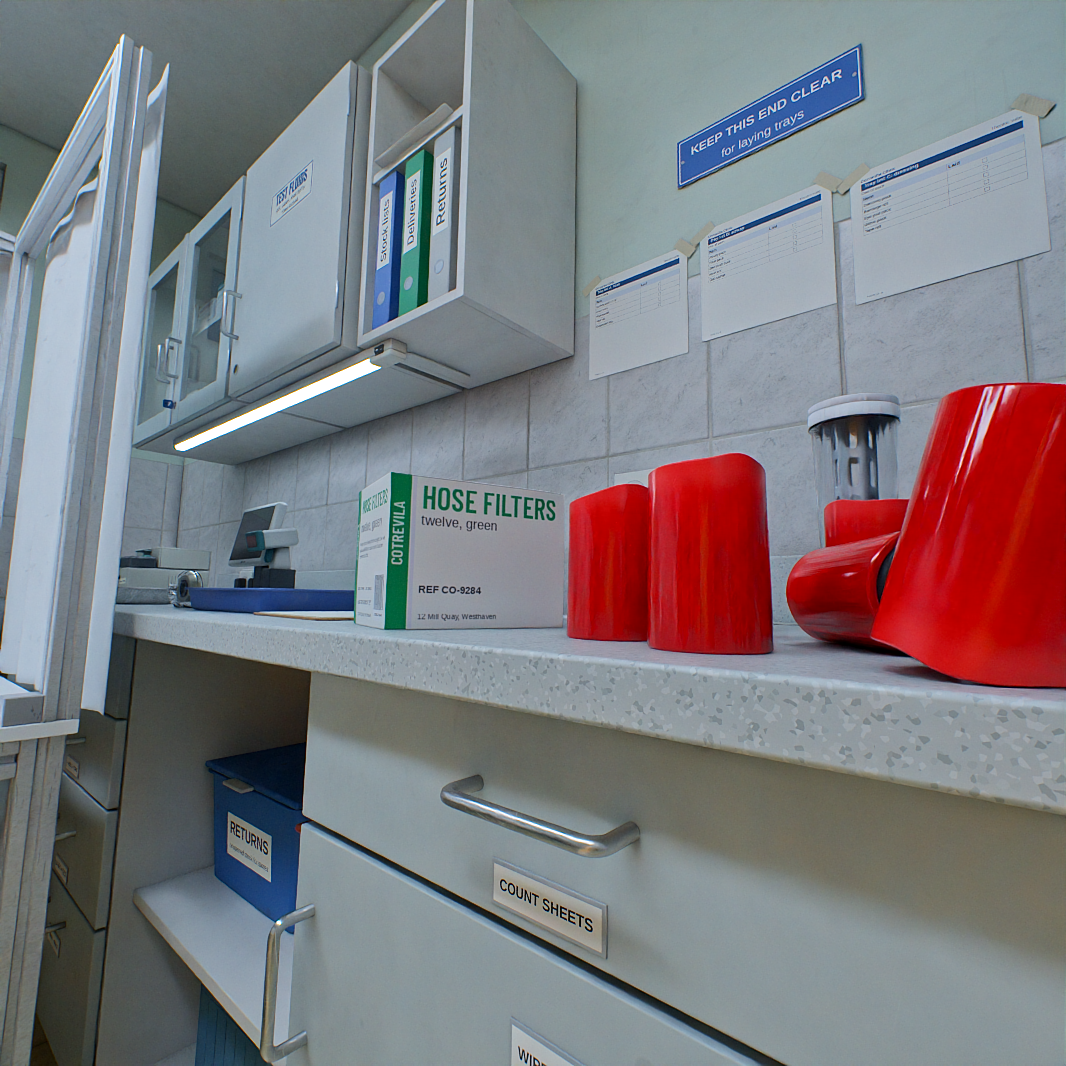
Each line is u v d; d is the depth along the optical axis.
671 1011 0.323
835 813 0.272
